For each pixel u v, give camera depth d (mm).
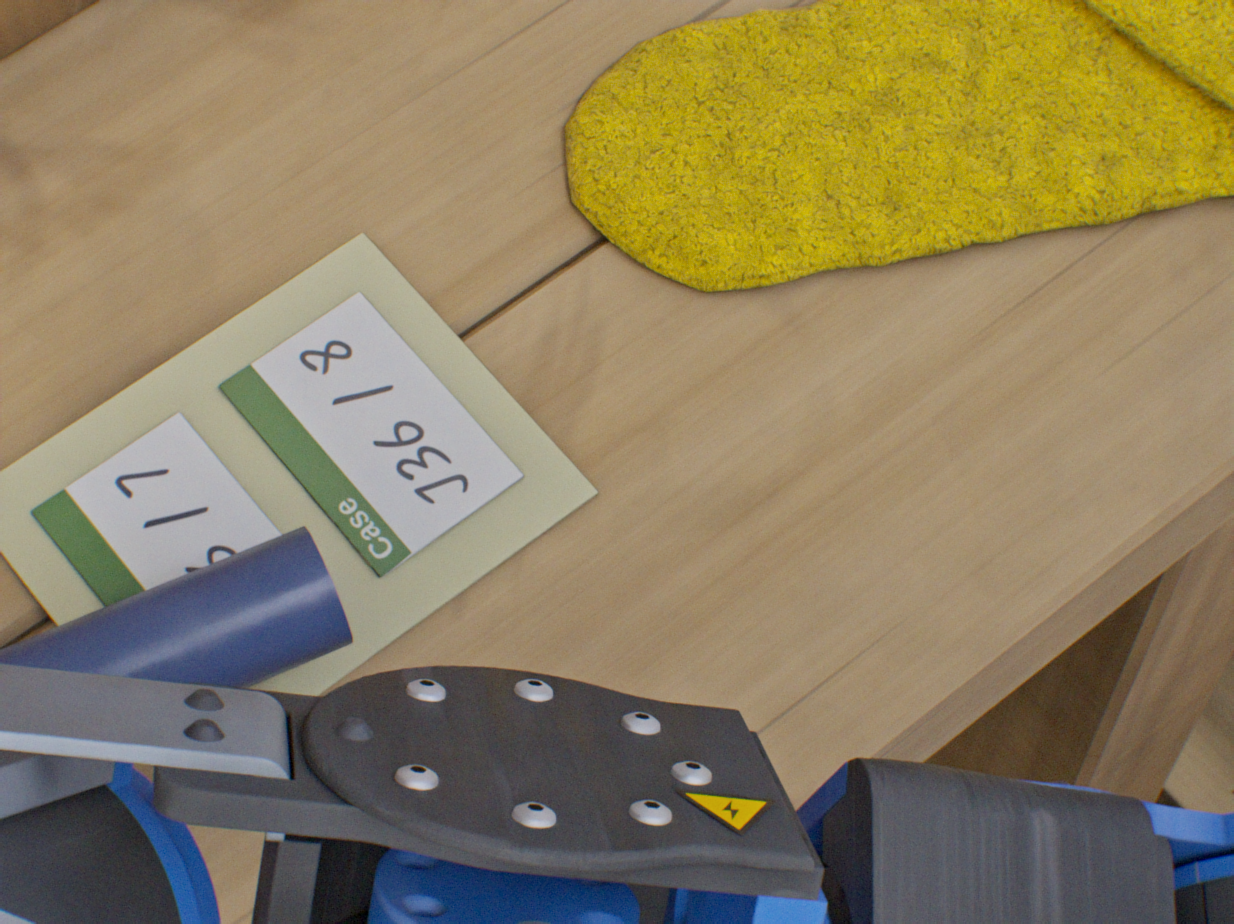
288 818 348
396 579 639
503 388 663
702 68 701
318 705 374
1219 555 872
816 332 672
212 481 650
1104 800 391
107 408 662
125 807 374
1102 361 667
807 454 655
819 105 695
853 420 660
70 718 354
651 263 678
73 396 665
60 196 694
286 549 598
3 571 642
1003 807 380
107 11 722
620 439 658
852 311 675
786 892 357
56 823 364
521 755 369
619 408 662
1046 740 1024
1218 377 664
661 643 631
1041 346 669
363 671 629
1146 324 672
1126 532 644
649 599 637
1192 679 1008
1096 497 649
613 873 352
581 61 713
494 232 687
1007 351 669
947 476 652
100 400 665
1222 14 697
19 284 681
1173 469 652
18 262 684
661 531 646
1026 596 636
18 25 707
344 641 602
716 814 360
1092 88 697
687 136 691
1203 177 683
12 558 642
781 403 662
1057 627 652
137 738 352
